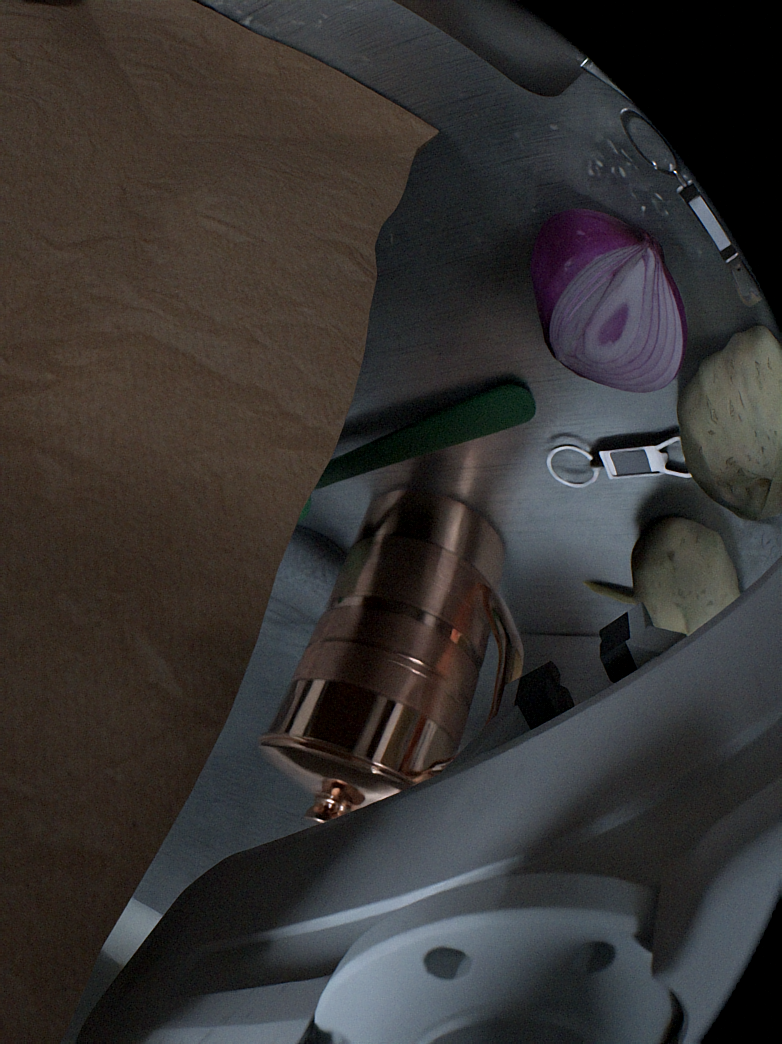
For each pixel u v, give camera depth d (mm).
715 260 120
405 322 289
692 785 59
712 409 165
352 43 162
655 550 268
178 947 139
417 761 335
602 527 317
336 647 377
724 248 103
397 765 333
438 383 311
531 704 137
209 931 136
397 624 361
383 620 366
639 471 257
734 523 226
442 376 305
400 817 121
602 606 374
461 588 364
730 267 109
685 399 187
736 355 138
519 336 251
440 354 293
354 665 362
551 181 166
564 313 175
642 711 80
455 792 113
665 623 278
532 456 312
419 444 343
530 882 59
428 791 121
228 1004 103
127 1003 127
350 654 367
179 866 617
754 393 132
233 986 113
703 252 124
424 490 395
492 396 287
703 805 54
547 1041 55
